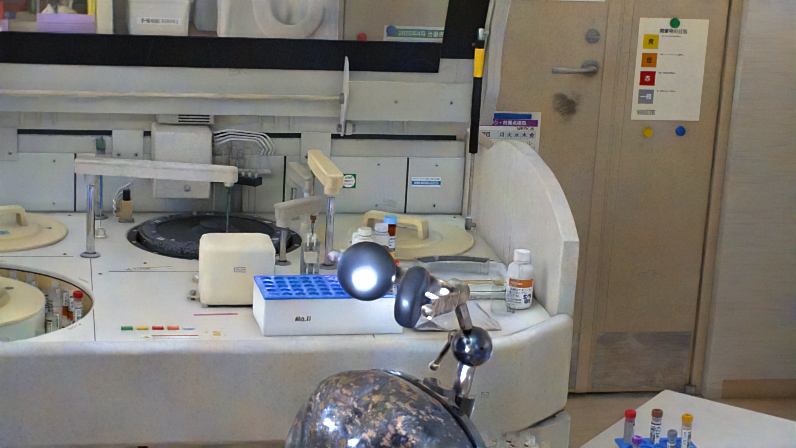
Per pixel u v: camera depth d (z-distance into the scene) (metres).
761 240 5.001
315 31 4.207
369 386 2.018
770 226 4.995
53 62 3.142
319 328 2.643
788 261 5.037
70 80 3.170
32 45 3.117
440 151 3.398
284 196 3.357
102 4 4.074
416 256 3.097
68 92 3.148
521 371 2.666
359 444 1.962
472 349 2.014
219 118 3.297
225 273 2.741
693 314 5.079
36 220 3.194
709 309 5.071
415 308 1.885
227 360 2.550
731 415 3.323
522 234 2.989
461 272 3.025
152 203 3.310
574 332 5.019
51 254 3.001
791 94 4.895
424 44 3.250
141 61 3.171
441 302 1.889
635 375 5.095
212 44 3.176
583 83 4.818
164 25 4.169
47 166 3.251
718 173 4.959
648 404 3.357
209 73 3.212
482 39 3.220
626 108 4.863
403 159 3.384
